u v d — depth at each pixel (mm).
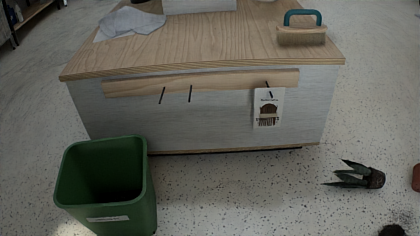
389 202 848
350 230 795
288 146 1013
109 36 951
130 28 963
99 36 978
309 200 910
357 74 1494
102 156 855
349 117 1217
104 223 728
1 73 1896
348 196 900
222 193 965
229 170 1042
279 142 997
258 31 898
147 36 924
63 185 715
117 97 829
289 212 883
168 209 924
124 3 1294
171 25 983
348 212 850
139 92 818
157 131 952
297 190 948
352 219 826
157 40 890
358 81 1439
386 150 1040
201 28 940
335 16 2229
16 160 1118
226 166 1058
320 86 830
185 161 1088
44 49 2123
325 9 2370
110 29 1009
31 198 951
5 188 983
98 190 936
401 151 1024
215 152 1102
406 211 802
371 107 1261
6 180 1019
